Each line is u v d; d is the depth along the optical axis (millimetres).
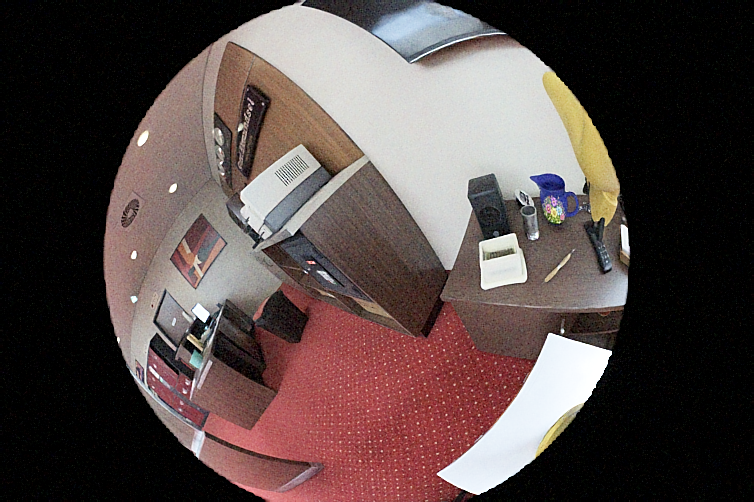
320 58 384
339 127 671
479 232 523
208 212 2715
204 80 478
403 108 485
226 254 2997
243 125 865
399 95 446
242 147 1112
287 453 703
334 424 838
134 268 1080
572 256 229
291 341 1796
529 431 82
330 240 658
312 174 828
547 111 171
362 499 237
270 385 1499
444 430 510
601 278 122
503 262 325
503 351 543
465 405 557
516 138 334
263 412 1206
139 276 1341
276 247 1696
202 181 2417
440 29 123
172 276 2172
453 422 521
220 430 1165
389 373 960
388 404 799
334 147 775
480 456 109
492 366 615
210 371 979
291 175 767
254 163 1292
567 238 260
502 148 397
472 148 471
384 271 800
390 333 1188
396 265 841
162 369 1239
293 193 778
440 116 443
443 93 366
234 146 1214
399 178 765
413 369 891
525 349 428
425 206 809
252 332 2858
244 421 1038
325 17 161
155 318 1710
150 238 1463
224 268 2966
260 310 1645
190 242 2472
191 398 718
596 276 140
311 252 740
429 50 212
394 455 507
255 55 343
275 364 1738
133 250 942
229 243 3036
